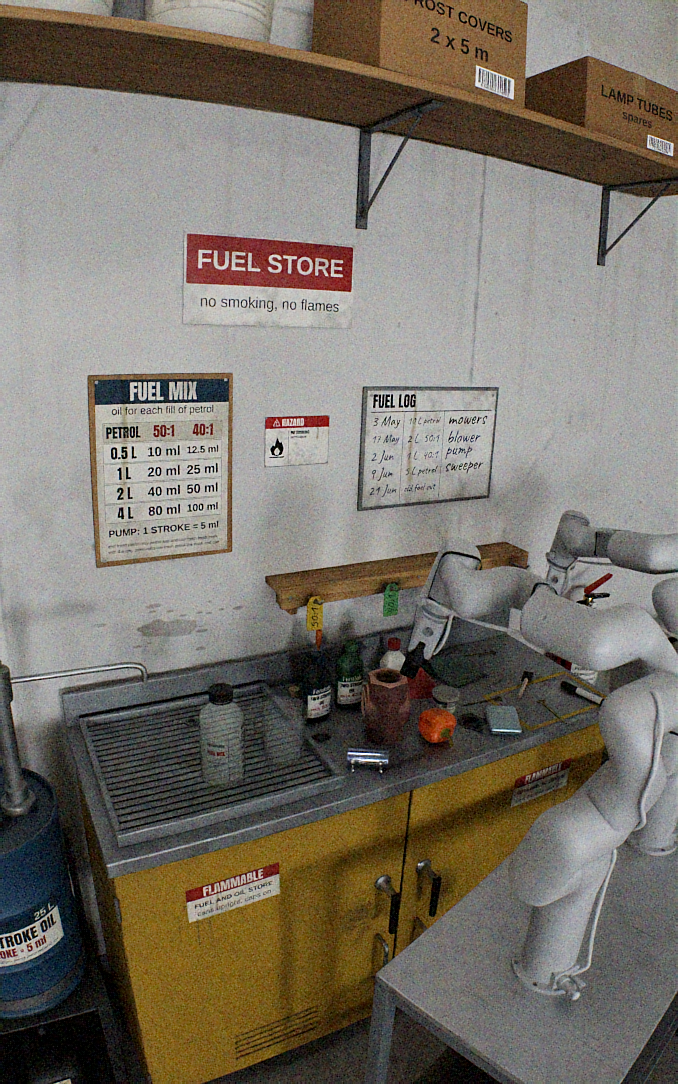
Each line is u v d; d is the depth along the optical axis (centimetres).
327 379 167.5
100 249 134.6
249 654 176.6
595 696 175.1
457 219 173.4
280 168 148.0
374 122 148.0
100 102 126.2
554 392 204.9
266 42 114.9
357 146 155.1
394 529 188.8
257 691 172.5
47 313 132.9
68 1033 140.1
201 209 142.3
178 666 167.6
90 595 152.4
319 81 121.8
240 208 146.3
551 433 208.5
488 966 110.5
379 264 166.2
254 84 124.1
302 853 137.0
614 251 203.1
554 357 201.4
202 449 155.9
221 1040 141.4
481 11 127.7
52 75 114.9
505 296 187.1
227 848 127.3
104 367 141.4
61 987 124.2
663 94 158.2
